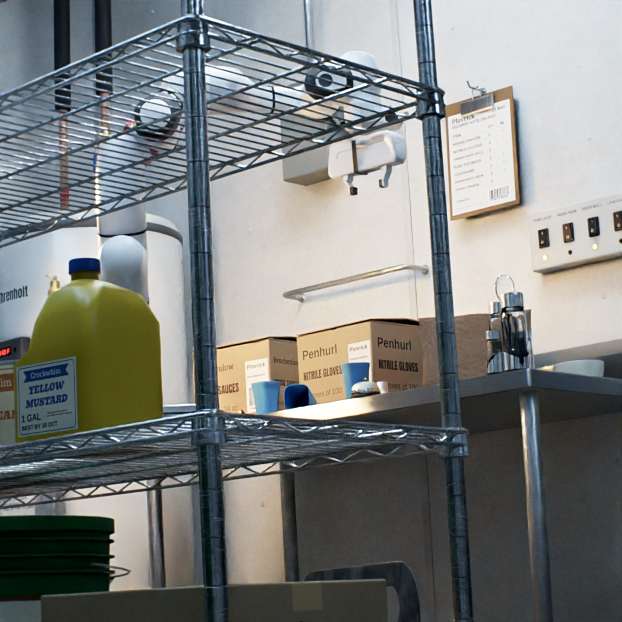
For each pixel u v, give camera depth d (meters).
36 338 2.098
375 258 4.616
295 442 2.120
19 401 2.103
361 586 1.991
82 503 4.491
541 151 4.258
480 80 4.419
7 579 2.190
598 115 4.145
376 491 4.530
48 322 2.088
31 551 2.204
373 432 2.040
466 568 2.034
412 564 4.418
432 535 4.381
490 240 4.345
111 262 3.530
